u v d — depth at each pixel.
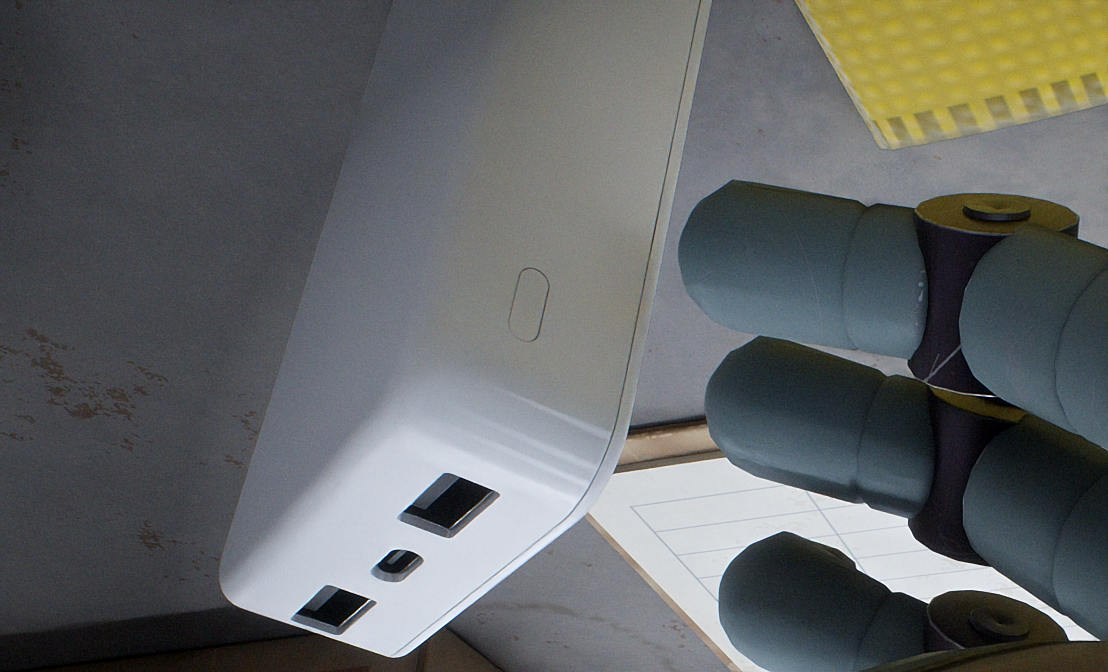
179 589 0.445
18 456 0.387
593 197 0.181
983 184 0.295
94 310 0.336
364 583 0.194
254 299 0.331
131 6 0.264
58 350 0.349
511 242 0.172
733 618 0.163
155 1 0.263
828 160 0.291
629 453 0.372
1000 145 0.286
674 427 0.364
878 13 0.257
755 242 0.143
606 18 0.190
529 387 0.168
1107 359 0.123
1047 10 0.254
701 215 0.146
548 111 0.180
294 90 0.280
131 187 0.303
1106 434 0.127
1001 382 0.135
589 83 0.185
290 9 0.264
